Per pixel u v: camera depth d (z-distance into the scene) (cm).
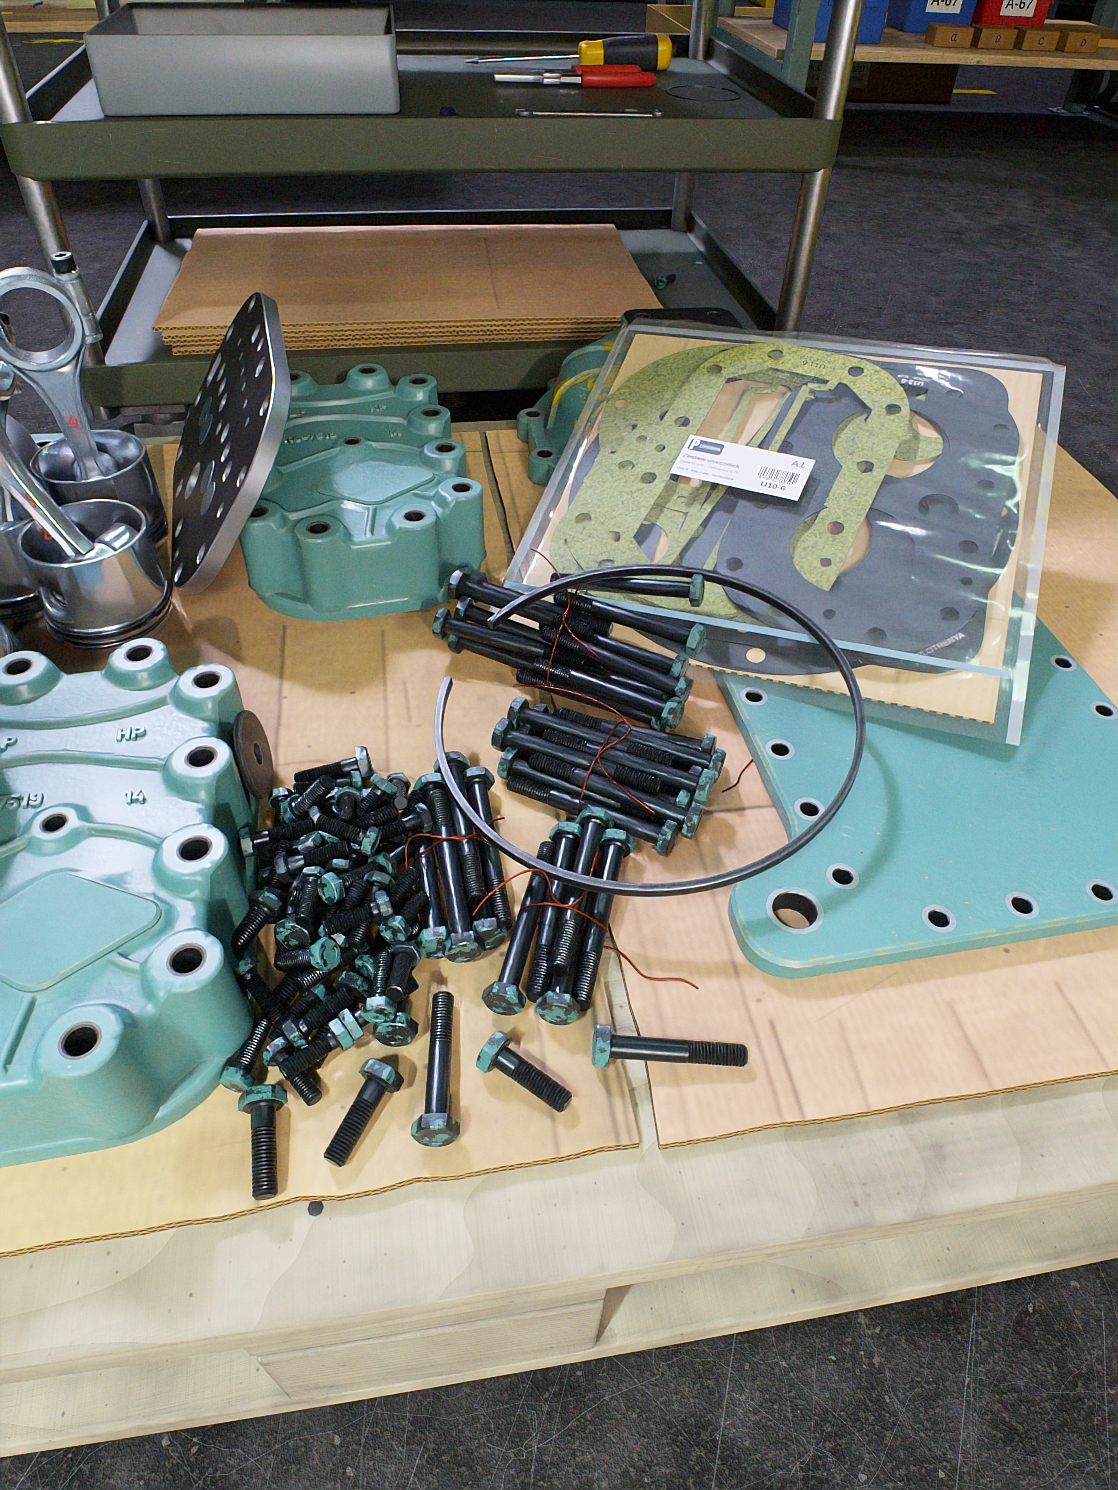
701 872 48.4
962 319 145.2
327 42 79.2
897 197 192.9
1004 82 294.8
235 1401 42.2
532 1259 35.8
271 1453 42.6
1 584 58.5
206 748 44.6
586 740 51.8
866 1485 42.5
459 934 42.6
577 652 56.5
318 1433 43.2
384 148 75.1
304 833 46.8
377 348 93.0
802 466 61.9
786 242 168.7
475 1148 38.1
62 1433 41.0
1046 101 275.5
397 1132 38.4
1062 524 74.0
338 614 61.6
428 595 62.3
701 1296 46.0
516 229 113.0
